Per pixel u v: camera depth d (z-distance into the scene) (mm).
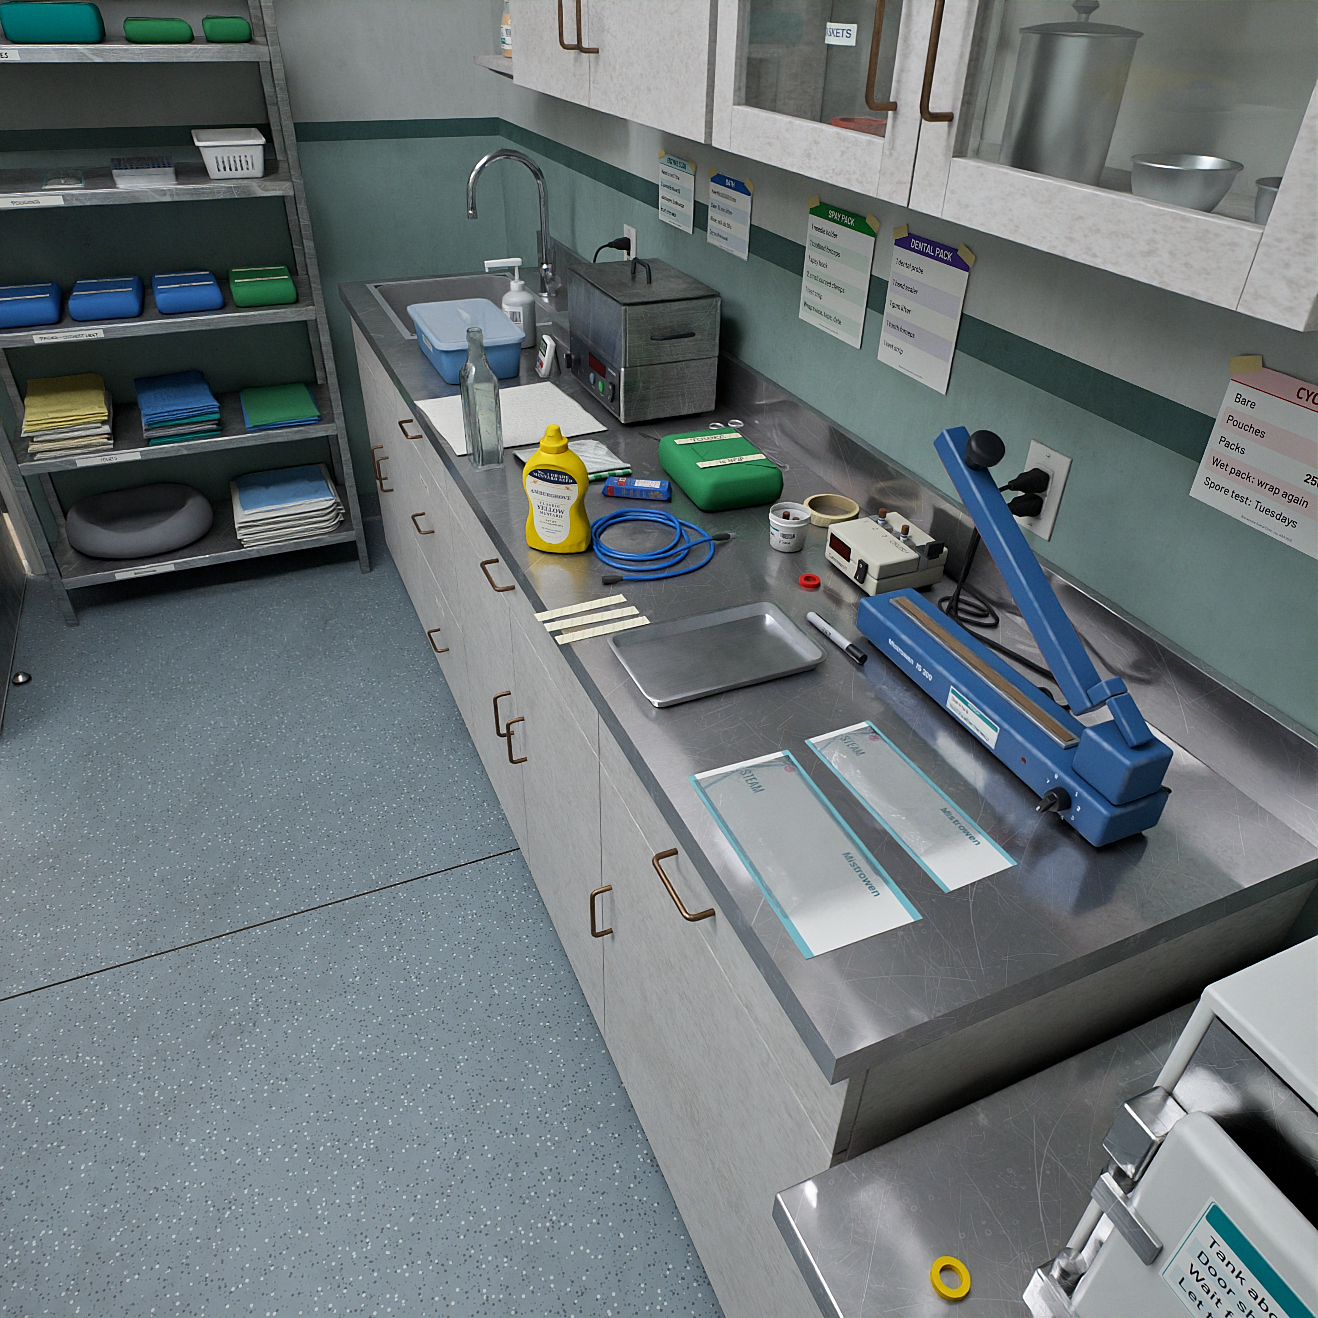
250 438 2847
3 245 2688
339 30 2738
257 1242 1527
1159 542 1118
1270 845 1000
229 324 2665
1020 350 1249
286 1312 1448
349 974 1937
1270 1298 467
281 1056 1788
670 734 1126
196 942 1994
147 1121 1682
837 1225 800
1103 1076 915
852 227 1507
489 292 2830
